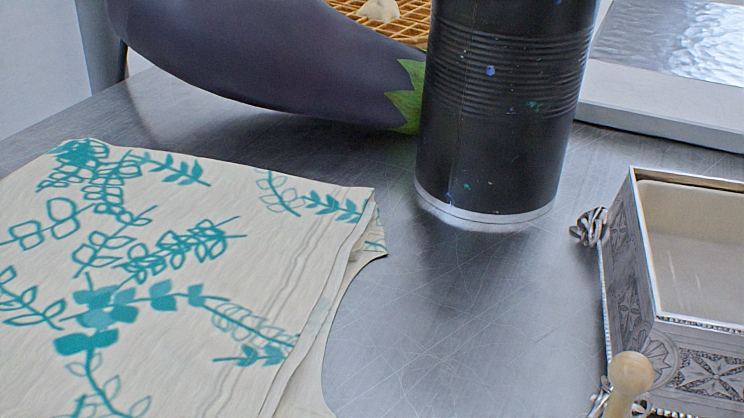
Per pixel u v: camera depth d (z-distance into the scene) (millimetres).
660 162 522
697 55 675
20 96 609
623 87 595
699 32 739
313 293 368
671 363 287
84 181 436
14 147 496
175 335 330
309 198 437
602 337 354
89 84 678
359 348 339
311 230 409
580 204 465
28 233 395
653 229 396
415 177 475
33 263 371
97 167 453
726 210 380
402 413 306
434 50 413
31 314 334
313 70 502
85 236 393
